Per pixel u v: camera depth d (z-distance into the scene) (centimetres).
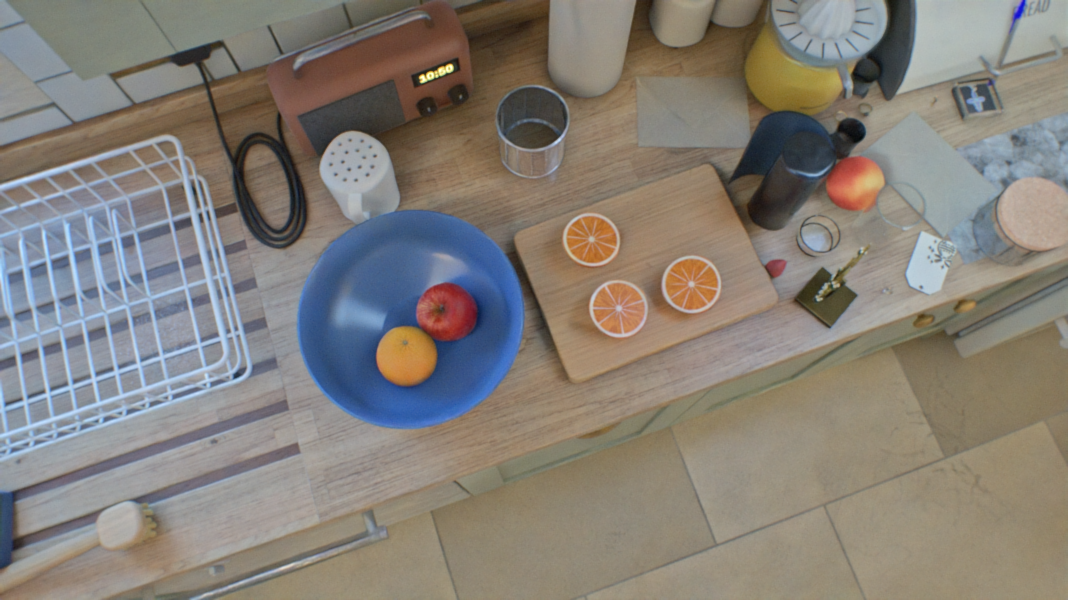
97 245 110.7
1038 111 116.9
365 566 184.4
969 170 113.7
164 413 103.8
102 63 55.7
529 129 115.9
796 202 102.2
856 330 107.0
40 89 102.4
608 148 115.0
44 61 97.0
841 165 107.6
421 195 112.8
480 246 103.6
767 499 188.8
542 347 106.4
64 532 99.7
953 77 117.1
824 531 186.6
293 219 111.8
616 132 115.8
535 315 107.7
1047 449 192.1
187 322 107.4
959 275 109.3
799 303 107.9
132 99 109.5
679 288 103.3
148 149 115.0
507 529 186.8
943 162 113.5
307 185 113.3
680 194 110.5
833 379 197.3
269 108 117.0
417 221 104.1
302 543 148.1
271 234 111.1
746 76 116.7
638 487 189.6
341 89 101.0
